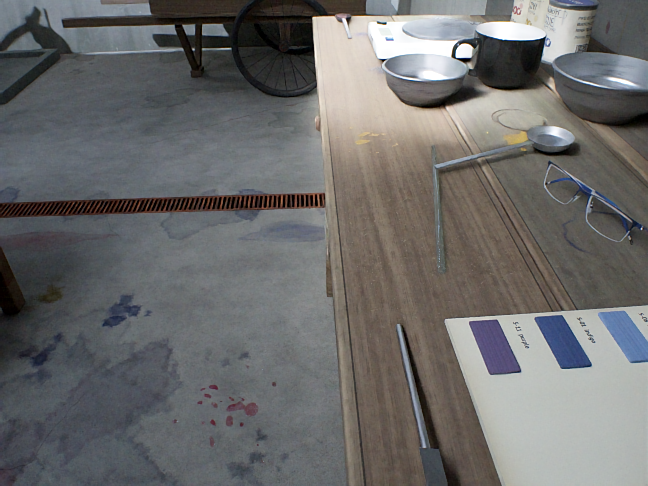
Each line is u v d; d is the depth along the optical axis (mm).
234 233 1991
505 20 1224
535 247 505
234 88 3255
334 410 1349
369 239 517
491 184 608
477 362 384
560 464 317
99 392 1397
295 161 2457
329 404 1364
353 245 509
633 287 456
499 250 501
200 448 1262
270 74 3460
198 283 1759
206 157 2501
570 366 376
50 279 1781
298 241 1946
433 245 508
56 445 1266
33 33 3849
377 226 535
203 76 3448
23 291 1731
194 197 2208
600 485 305
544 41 803
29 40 3877
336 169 633
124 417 1334
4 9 3737
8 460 1231
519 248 503
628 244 507
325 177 622
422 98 761
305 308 1657
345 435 345
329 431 1299
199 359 1491
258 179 2323
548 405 352
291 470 1215
